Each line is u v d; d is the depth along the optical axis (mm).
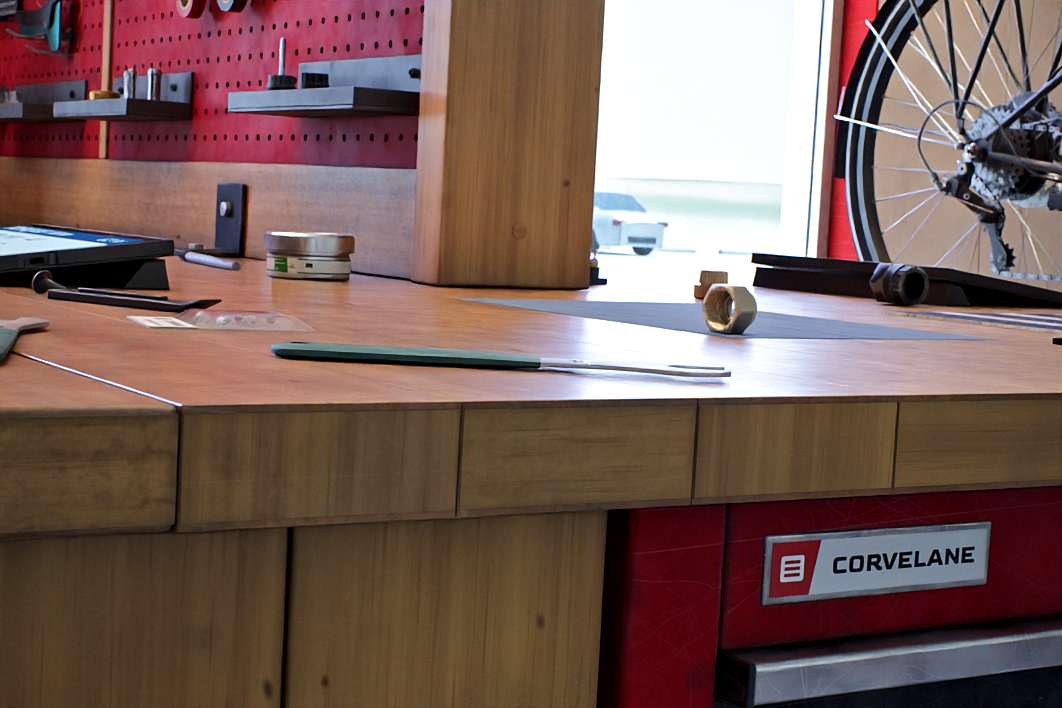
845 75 3981
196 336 821
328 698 625
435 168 1397
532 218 1433
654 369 736
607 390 680
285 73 1678
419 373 706
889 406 725
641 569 695
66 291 1011
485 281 1416
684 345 930
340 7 1586
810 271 1691
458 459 621
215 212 1802
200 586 596
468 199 1400
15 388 583
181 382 627
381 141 1523
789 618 737
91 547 575
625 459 658
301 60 1650
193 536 593
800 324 1163
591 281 1594
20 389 581
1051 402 775
